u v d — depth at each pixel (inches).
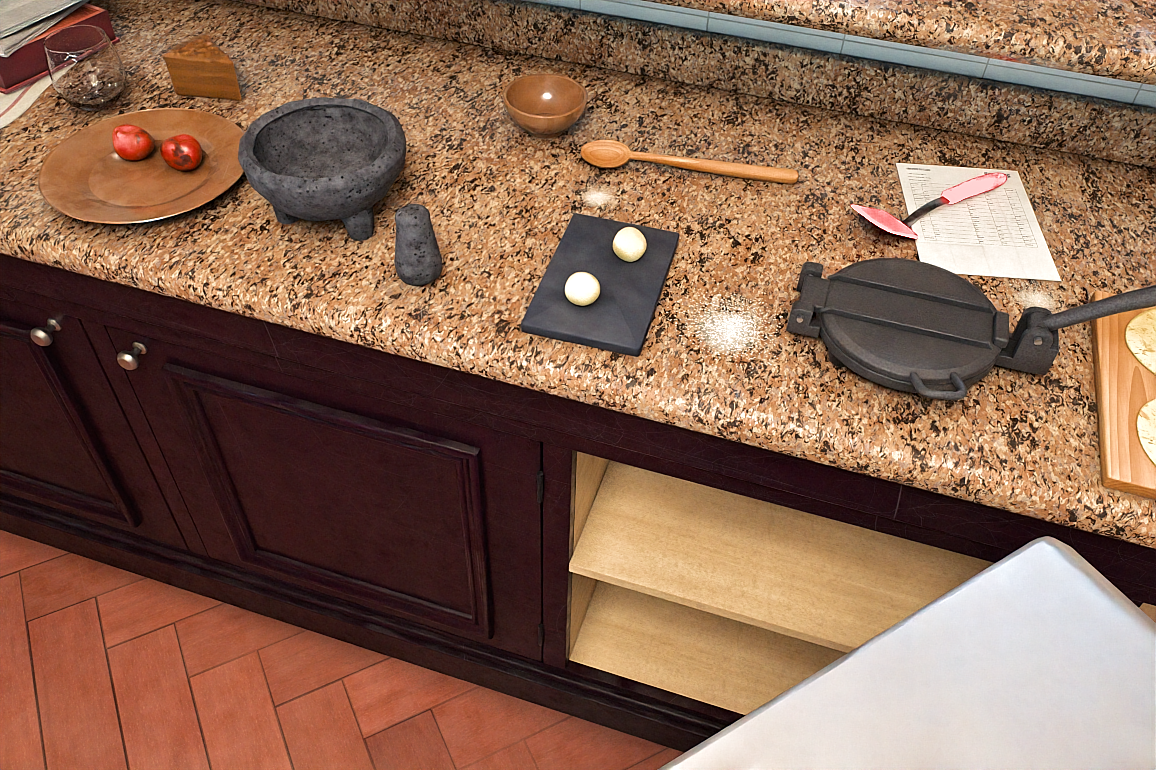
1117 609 31.04
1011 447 39.31
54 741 65.92
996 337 40.52
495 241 47.89
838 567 56.00
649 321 43.33
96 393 59.29
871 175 52.50
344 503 59.01
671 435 43.65
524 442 49.04
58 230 47.79
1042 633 30.33
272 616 72.35
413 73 59.06
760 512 58.59
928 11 41.86
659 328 43.77
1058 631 30.39
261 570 69.34
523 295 45.14
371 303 44.55
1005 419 40.36
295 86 57.73
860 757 27.49
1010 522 40.66
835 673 29.25
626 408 41.85
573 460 49.31
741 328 43.85
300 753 65.69
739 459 43.32
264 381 52.62
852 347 40.52
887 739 27.87
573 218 48.40
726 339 43.33
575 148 53.74
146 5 64.54
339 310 44.25
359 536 61.29
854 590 54.96
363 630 68.94
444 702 68.40
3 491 74.14
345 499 58.64
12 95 56.35
